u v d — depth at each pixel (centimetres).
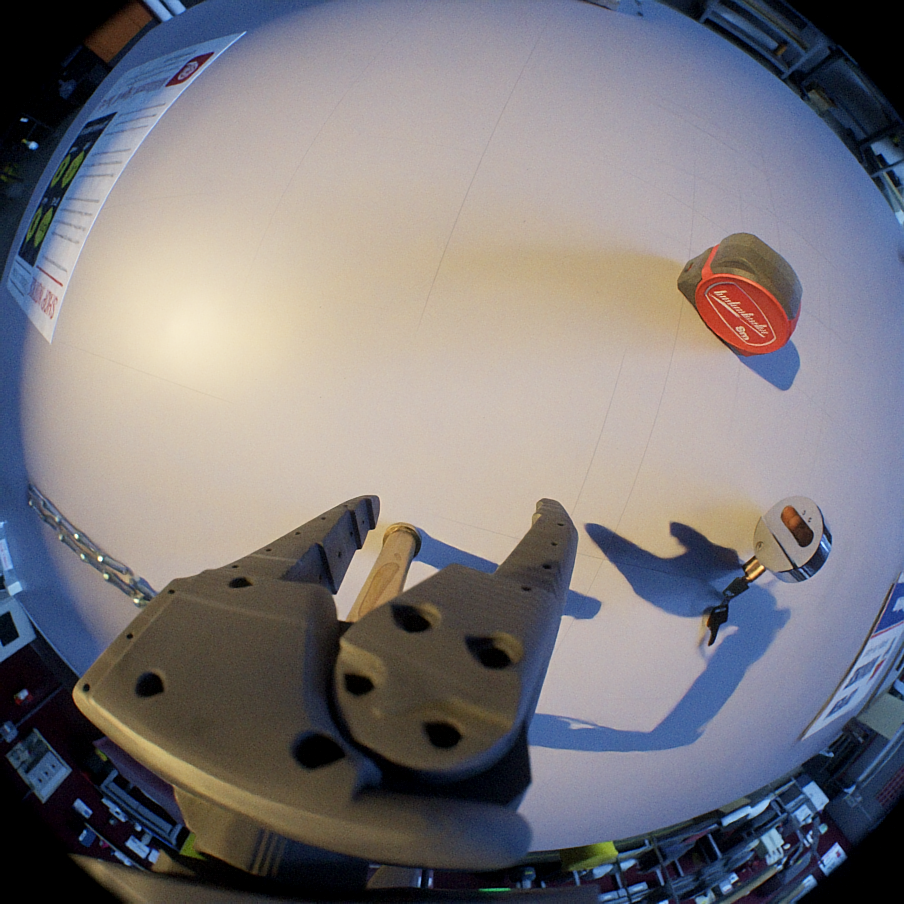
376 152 18.1
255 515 22.1
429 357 20.6
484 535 22.2
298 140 17.7
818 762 135.4
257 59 14.8
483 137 18.0
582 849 108.9
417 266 19.7
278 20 13.0
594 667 24.2
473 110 17.5
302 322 20.1
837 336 19.6
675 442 21.4
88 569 23.5
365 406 21.0
